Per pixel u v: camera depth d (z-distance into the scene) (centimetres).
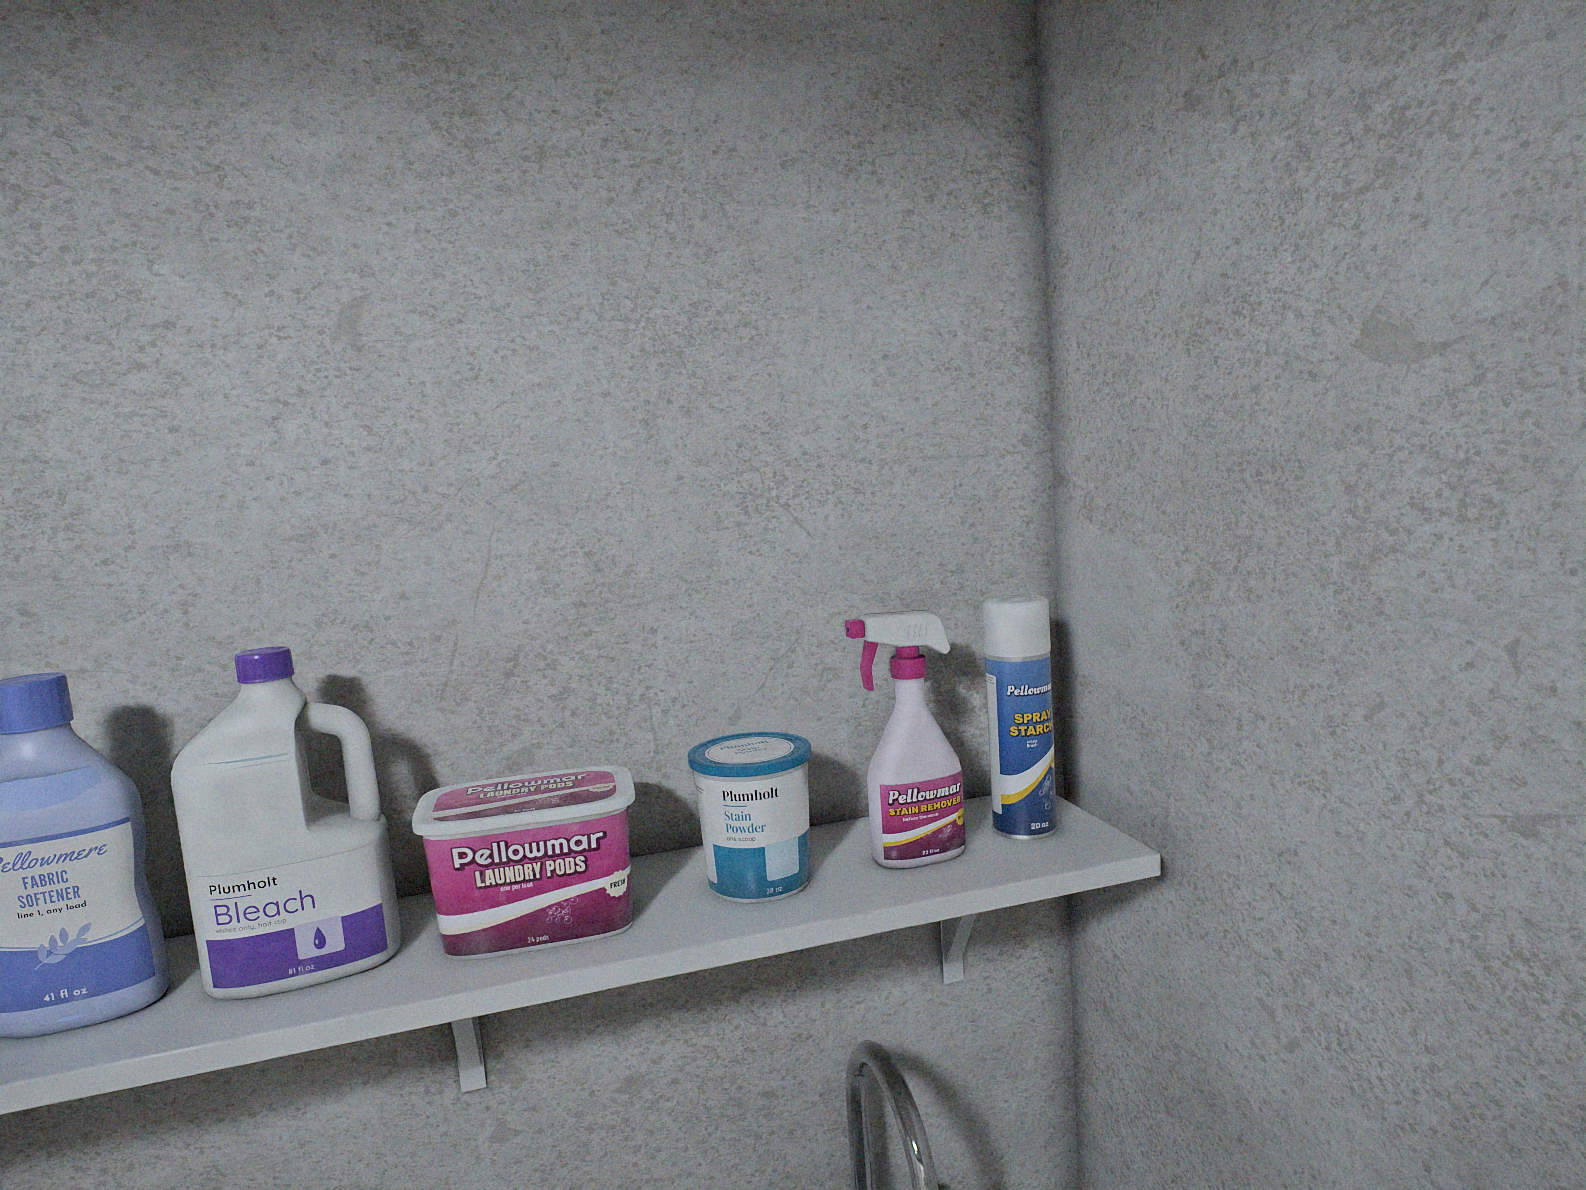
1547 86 58.7
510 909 85.6
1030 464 113.4
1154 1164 109.5
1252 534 85.3
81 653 90.2
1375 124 69.8
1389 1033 77.1
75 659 90.1
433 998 80.0
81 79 85.5
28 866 76.7
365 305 93.3
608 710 103.6
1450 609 68.3
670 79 98.4
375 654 96.9
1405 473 70.5
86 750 79.7
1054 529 115.2
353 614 96.0
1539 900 64.4
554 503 99.8
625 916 88.8
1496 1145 69.3
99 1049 76.1
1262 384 82.4
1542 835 63.8
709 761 92.8
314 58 90.0
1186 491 92.8
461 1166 104.7
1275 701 84.8
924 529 110.8
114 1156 95.5
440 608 98.0
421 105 92.7
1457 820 69.5
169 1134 96.6
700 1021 110.1
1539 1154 66.3
